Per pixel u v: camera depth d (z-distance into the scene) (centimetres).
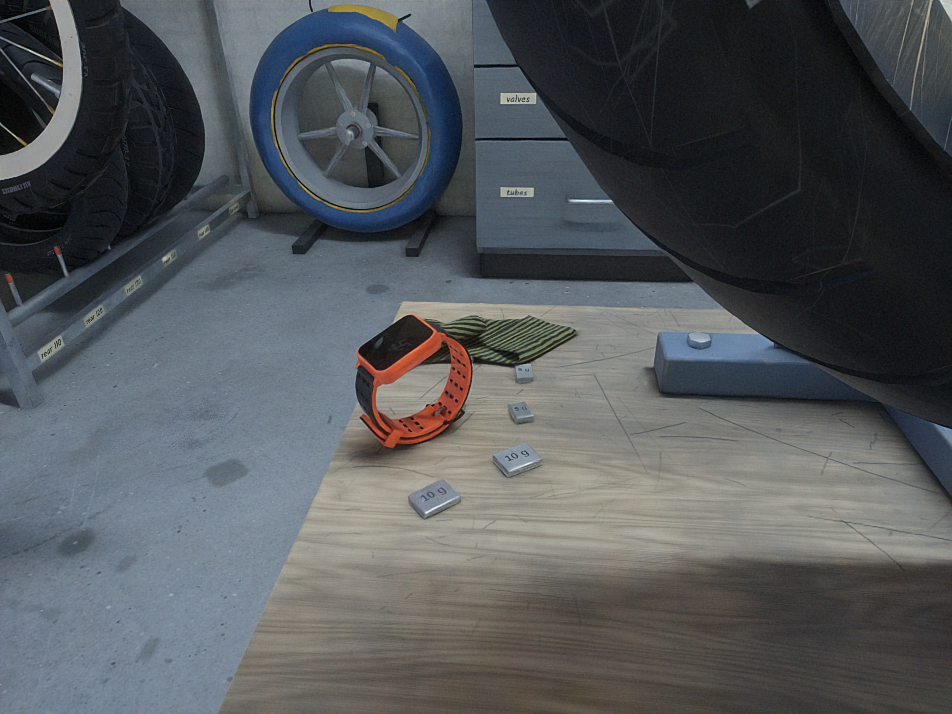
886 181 17.0
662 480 39.4
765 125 16.3
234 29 219.1
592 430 43.7
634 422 44.4
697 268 21.1
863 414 44.7
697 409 45.5
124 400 142.9
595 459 41.2
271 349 160.6
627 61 16.5
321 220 218.5
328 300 183.4
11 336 134.5
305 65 194.8
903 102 16.5
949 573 33.4
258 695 28.5
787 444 42.1
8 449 129.4
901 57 16.2
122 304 183.5
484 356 51.3
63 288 160.2
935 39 16.0
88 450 128.5
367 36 187.2
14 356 135.4
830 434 42.9
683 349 46.5
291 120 207.5
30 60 139.9
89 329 171.2
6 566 104.3
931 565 33.8
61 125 70.5
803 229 17.7
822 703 27.7
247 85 227.4
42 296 154.5
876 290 18.2
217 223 215.7
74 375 152.1
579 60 17.3
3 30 139.0
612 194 21.6
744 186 17.4
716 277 20.8
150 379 150.0
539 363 51.1
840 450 41.6
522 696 28.1
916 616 31.3
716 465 40.5
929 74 16.3
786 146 16.5
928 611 31.5
